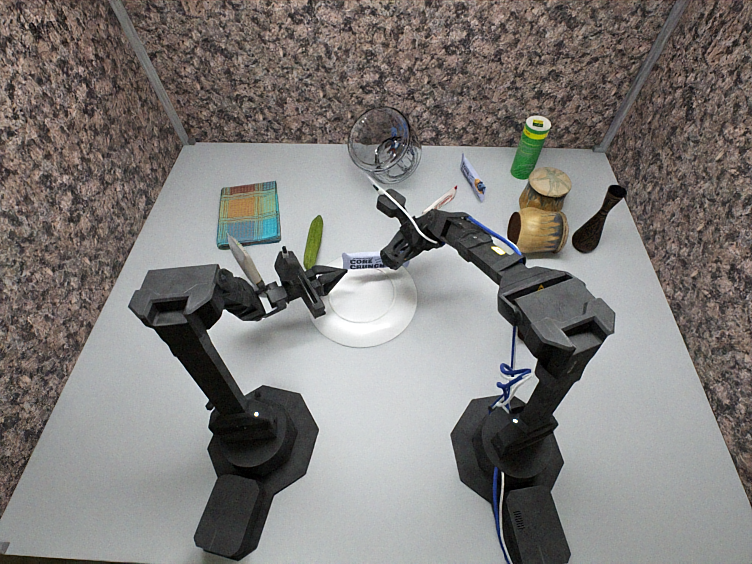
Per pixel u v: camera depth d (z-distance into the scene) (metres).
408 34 1.004
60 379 0.838
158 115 1.160
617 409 0.811
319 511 0.715
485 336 0.906
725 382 0.778
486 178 1.199
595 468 0.750
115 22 0.970
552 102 1.144
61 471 0.754
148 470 0.755
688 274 0.887
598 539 0.686
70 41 0.838
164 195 1.171
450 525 0.701
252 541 0.682
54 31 0.797
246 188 1.164
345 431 0.793
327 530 0.698
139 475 0.750
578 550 0.678
